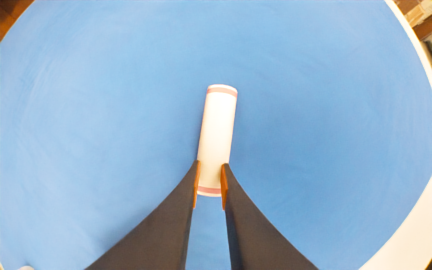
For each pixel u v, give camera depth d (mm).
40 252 106
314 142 154
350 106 163
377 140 162
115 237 129
